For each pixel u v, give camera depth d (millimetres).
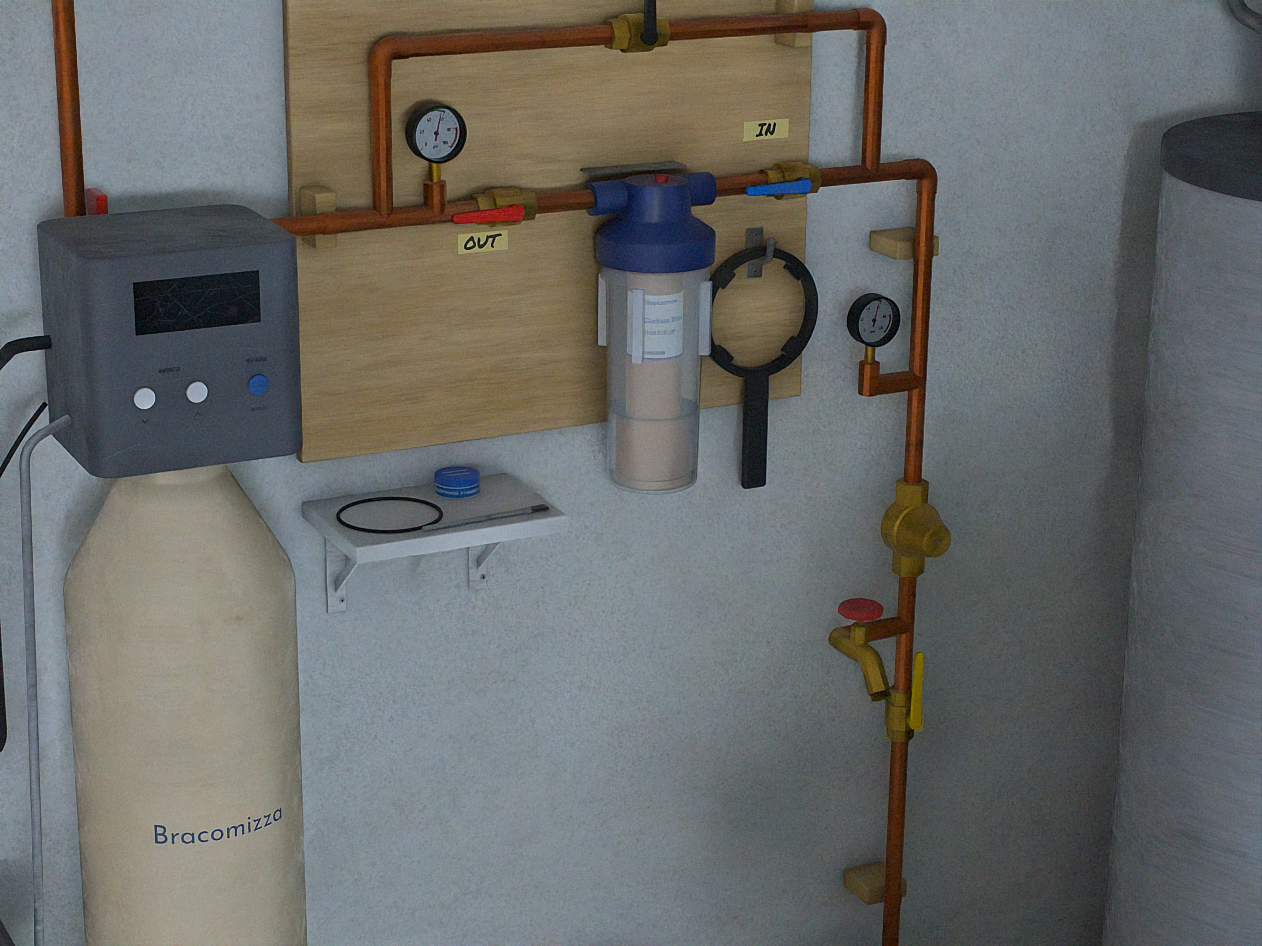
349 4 2645
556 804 3075
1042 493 3289
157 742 2427
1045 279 3192
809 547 3140
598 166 2834
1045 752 3420
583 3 2768
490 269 2808
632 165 2845
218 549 2414
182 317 2313
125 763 2442
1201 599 2957
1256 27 3090
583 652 3031
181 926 2488
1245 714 2947
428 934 3044
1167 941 3103
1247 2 3214
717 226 2927
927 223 2980
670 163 2859
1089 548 3352
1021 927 3492
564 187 2821
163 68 2593
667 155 2870
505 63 2746
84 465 2349
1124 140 3187
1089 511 3334
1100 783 3483
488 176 2775
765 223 2955
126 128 2593
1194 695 2993
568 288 2860
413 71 2699
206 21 2599
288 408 2388
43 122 2552
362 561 2668
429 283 2779
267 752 2479
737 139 2906
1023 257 3166
